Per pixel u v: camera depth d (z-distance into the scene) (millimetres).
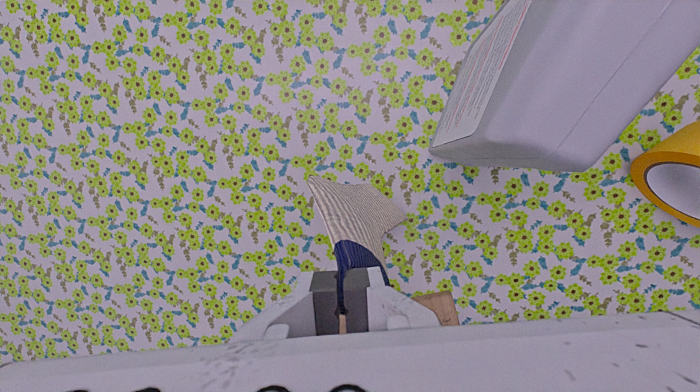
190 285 391
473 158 235
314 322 86
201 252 381
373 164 338
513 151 144
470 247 339
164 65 349
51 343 432
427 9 307
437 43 311
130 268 398
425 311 69
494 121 140
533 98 121
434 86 318
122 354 51
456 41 308
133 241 391
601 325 51
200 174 365
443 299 339
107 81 361
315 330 87
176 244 384
